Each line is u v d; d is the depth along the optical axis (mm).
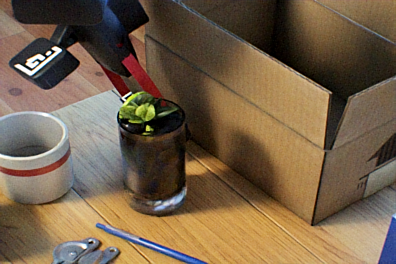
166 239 970
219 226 984
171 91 1047
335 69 1111
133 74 927
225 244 966
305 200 960
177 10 922
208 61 941
